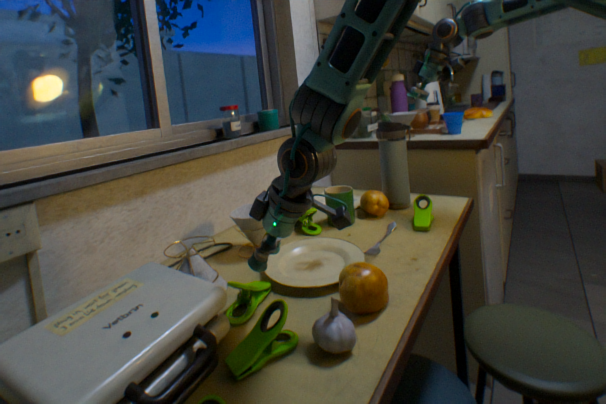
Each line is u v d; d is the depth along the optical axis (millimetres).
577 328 842
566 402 701
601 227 2355
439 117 1826
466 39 2769
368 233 850
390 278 638
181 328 435
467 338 854
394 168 980
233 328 544
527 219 2613
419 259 696
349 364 447
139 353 388
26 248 579
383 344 475
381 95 2035
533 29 3395
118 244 734
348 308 532
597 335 1415
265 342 456
